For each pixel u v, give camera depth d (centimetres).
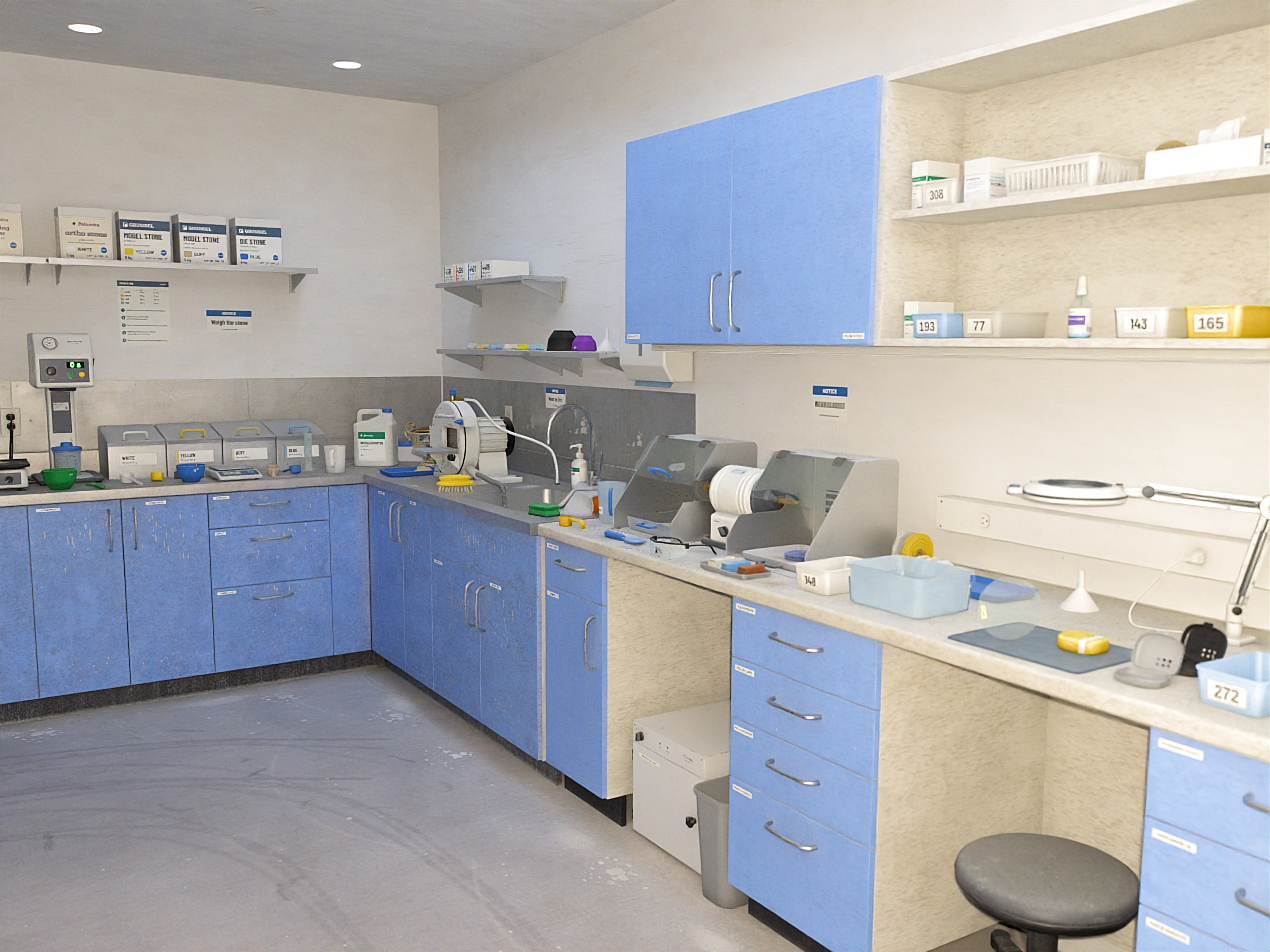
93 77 473.7
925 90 272.8
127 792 369.5
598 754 340.0
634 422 422.5
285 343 529.0
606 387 438.7
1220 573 228.0
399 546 465.5
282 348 528.5
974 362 286.4
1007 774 265.2
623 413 428.6
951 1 285.1
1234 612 217.7
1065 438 265.2
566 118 451.1
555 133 459.3
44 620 430.2
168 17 406.1
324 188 530.7
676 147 336.7
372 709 453.9
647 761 330.0
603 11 395.9
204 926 285.3
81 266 479.3
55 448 452.2
